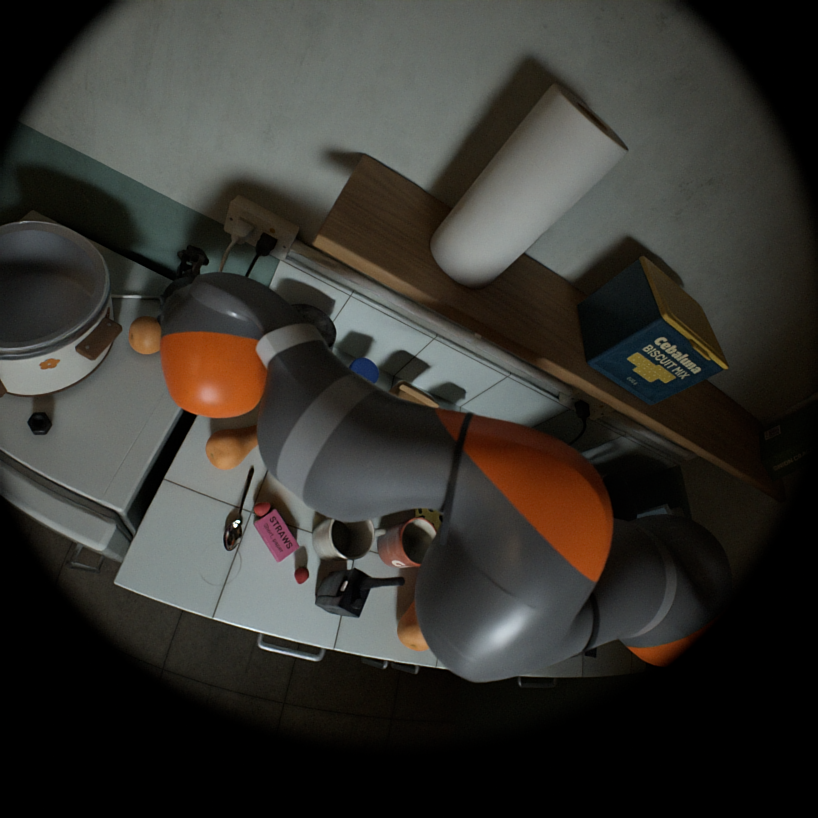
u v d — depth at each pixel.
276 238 0.654
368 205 0.472
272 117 0.526
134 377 0.632
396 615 0.626
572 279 0.644
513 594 0.256
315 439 0.326
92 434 0.551
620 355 0.495
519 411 0.946
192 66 0.484
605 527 0.269
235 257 0.741
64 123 0.568
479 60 0.433
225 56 0.470
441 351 0.826
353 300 0.757
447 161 0.534
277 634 0.527
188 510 0.566
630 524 0.397
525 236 0.415
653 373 0.505
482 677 0.270
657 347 0.471
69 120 0.563
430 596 0.292
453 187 0.562
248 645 1.074
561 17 0.382
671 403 0.600
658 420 0.545
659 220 0.536
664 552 0.376
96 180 0.652
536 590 0.254
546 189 0.368
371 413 0.338
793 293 0.568
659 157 0.472
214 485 0.606
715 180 0.474
